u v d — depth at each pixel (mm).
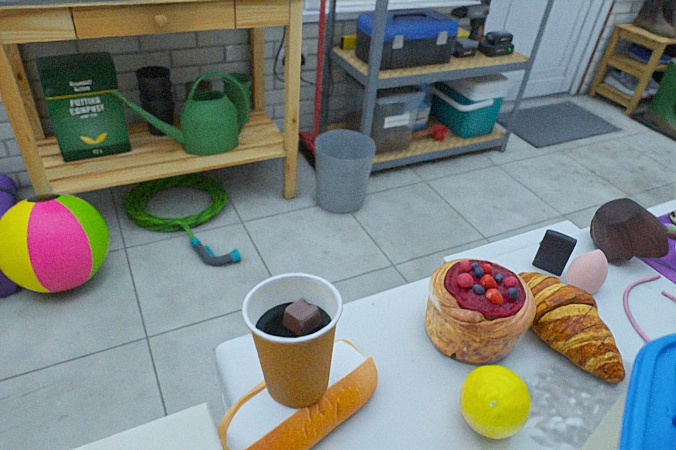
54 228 1488
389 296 594
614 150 2791
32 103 1870
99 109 1791
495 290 496
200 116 1868
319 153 1984
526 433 469
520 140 2797
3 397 1360
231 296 1713
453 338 509
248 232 1989
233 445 413
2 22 1362
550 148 2750
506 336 486
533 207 2283
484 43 2360
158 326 1589
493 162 2582
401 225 2101
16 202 2022
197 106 1860
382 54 2062
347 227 2062
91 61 1714
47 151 1900
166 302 1670
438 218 2160
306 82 2407
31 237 1462
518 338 519
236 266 1831
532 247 690
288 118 1939
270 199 2173
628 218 643
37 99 1933
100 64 1714
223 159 1953
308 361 390
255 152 2013
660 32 2963
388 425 464
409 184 2357
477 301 499
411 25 2052
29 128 1548
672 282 654
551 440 465
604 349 507
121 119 1853
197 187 2191
